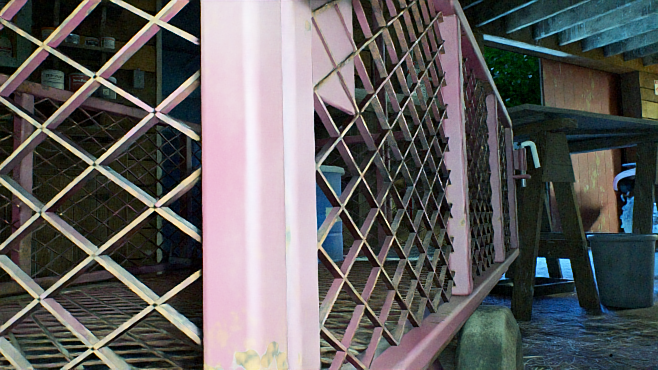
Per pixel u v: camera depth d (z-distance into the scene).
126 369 0.132
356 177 0.194
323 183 0.165
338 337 0.331
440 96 0.358
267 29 0.114
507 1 4.340
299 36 0.129
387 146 1.007
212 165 0.111
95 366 1.409
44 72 2.668
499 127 0.802
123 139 0.135
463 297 0.358
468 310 0.349
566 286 2.514
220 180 0.110
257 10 0.111
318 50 0.167
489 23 4.753
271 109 0.114
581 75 5.917
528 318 1.866
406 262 0.251
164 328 0.358
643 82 6.071
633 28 5.012
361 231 0.199
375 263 0.209
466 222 0.367
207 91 0.112
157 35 3.164
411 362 0.209
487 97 0.633
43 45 0.149
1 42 2.637
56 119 0.146
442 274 0.333
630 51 5.822
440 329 0.265
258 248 0.107
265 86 0.112
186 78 6.765
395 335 0.233
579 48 5.459
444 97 0.378
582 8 4.615
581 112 2.039
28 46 2.583
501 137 0.817
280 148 0.117
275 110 0.116
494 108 0.629
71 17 0.145
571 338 1.582
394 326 0.342
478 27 4.673
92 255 0.137
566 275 3.222
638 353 1.401
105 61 2.839
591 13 4.541
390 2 0.252
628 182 5.233
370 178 1.682
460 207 0.368
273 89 0.115
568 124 1.956
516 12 4.754
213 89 0.112
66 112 0.146
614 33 5.173
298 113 0.126
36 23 2.833
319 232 0.163
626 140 2.508
